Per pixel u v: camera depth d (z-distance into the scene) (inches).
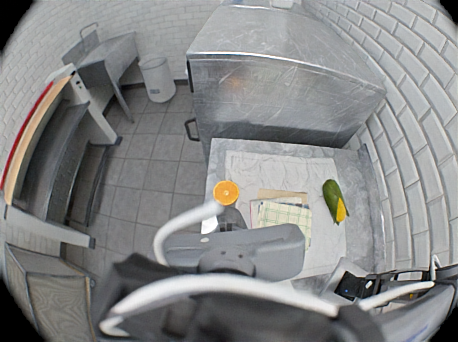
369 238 17.97
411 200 12.67
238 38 16.16
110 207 50.70
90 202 44.36
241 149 23.26
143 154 61.25
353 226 18.86
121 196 53.04
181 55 64.96
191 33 55.48
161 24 49.77
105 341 23.97
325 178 21.92
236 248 6.78
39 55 18.56
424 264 7.87
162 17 46.89
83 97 38.28
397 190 15.38
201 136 26.40
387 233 15.81
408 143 13.67
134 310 2.20
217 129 24.82
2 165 12.64
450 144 6.93
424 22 4.94
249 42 15.72
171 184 56.61
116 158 59.77
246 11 23.70
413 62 10.06
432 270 2.88
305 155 23.42
